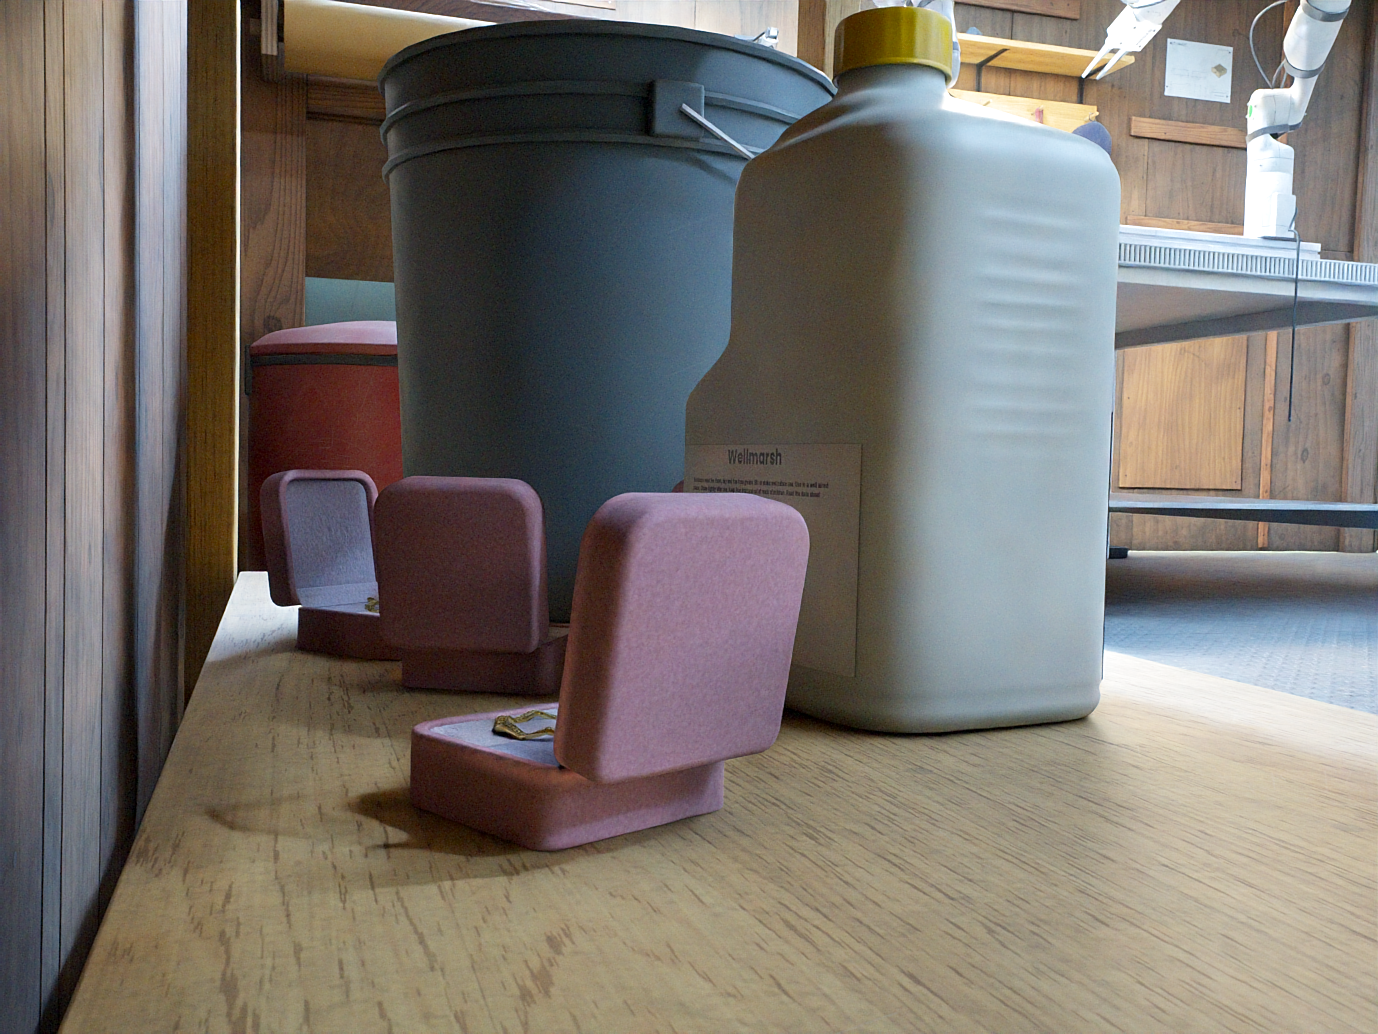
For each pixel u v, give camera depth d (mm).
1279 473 5184
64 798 626
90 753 708
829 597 451
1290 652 2180
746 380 501
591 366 711
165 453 1122
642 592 282
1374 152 5186
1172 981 234
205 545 920
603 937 248
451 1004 216
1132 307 3484
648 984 226
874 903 271
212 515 920
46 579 570
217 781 359
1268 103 2830
